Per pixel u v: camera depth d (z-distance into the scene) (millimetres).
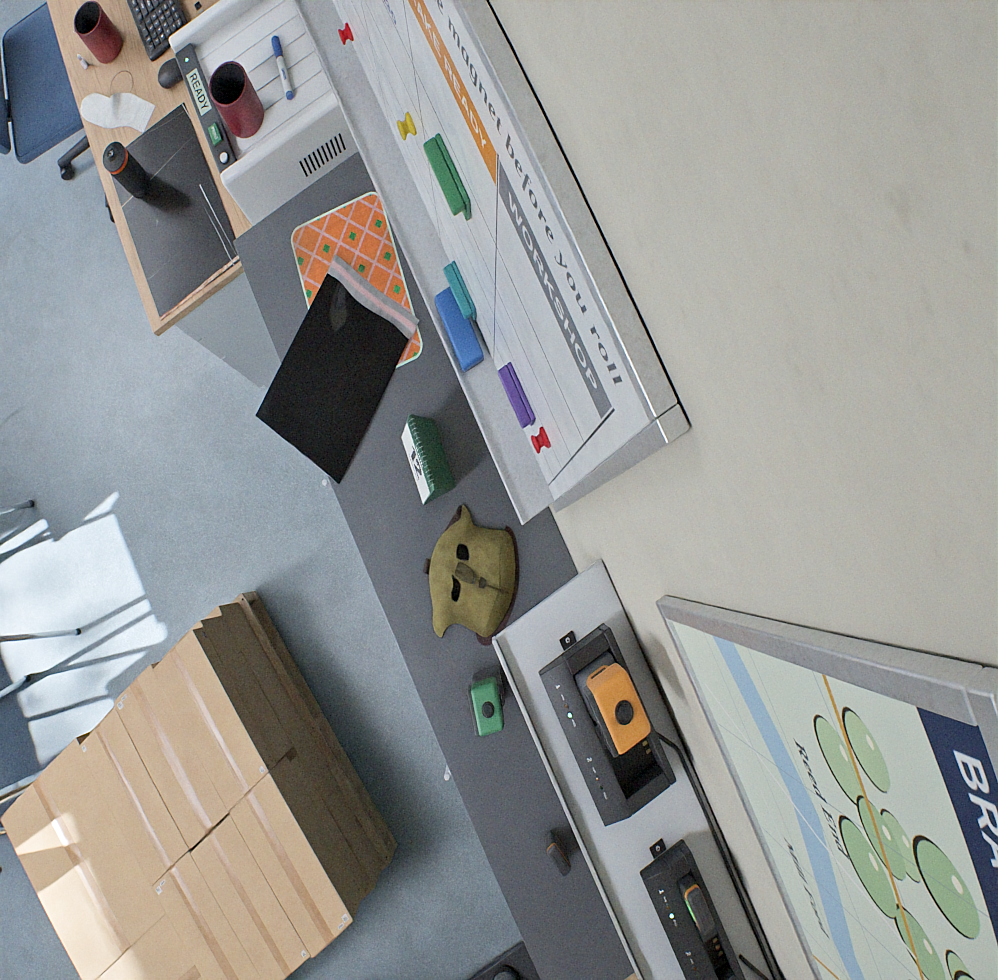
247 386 2260
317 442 1326
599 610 948
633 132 322
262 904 1645
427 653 1301
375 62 964
